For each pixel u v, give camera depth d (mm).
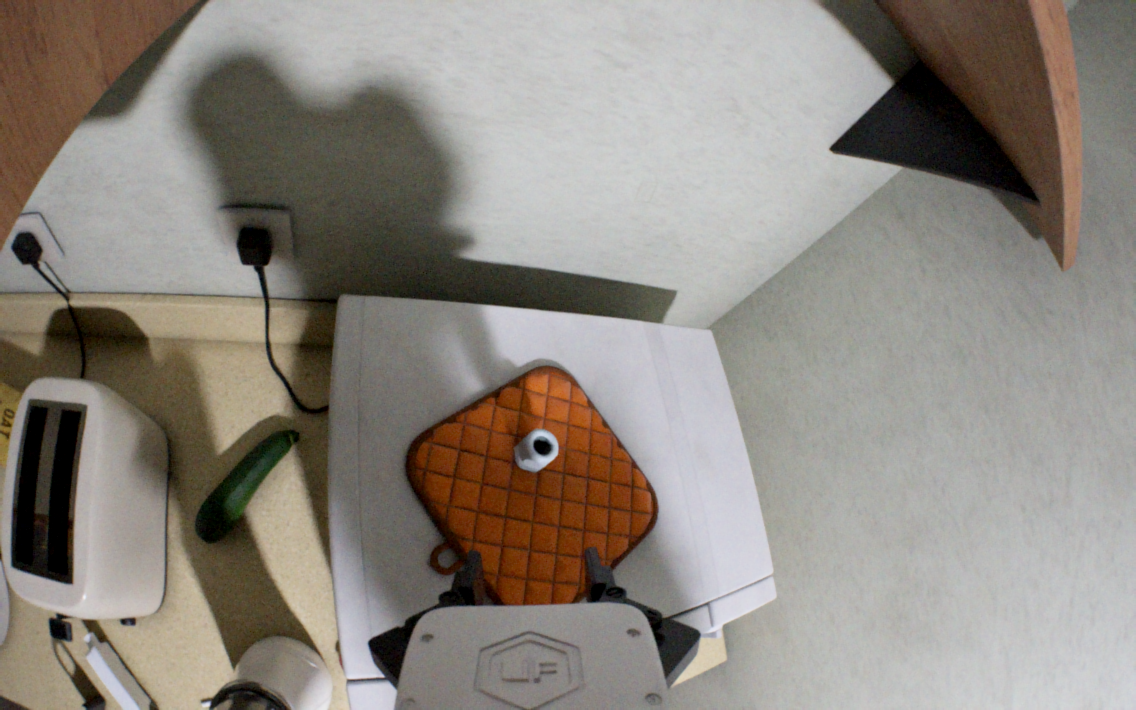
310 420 540
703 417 479
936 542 365
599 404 426
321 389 565
